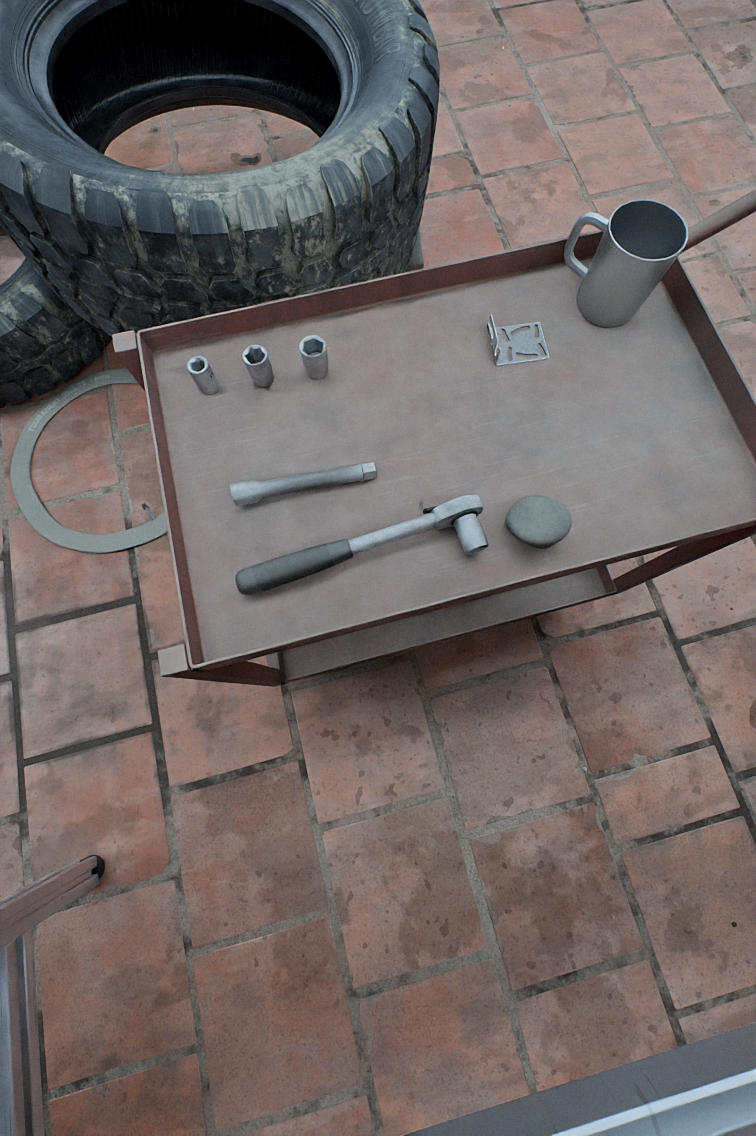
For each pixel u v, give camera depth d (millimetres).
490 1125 149
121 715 892
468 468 468
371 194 695
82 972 788
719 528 420
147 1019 771
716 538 545
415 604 434
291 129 1278
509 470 468
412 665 917
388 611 432
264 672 649
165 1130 735
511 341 504
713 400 487
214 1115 739
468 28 1380
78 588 955
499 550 447
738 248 1171
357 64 786
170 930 803
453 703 896
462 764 869
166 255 656
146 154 1256
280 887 818
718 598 946
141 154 1257
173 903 813
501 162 1246
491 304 519
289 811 849
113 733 885
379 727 886
